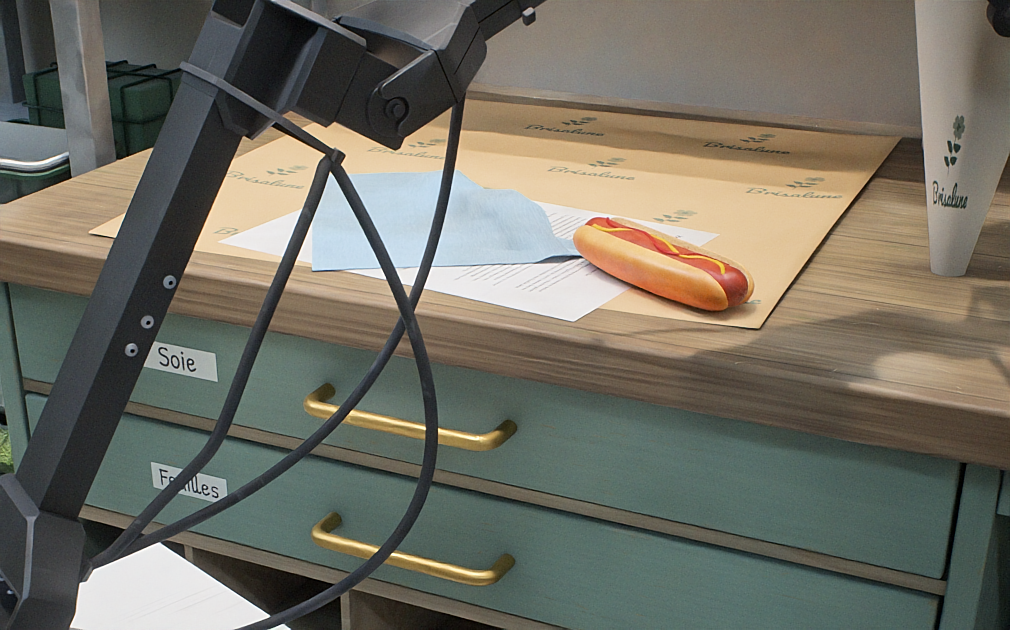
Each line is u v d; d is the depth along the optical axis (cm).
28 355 121.0
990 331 94.7
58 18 131.3
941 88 96.7
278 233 113.4
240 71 68.1
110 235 113.2
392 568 112.8
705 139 136.0
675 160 130.0
